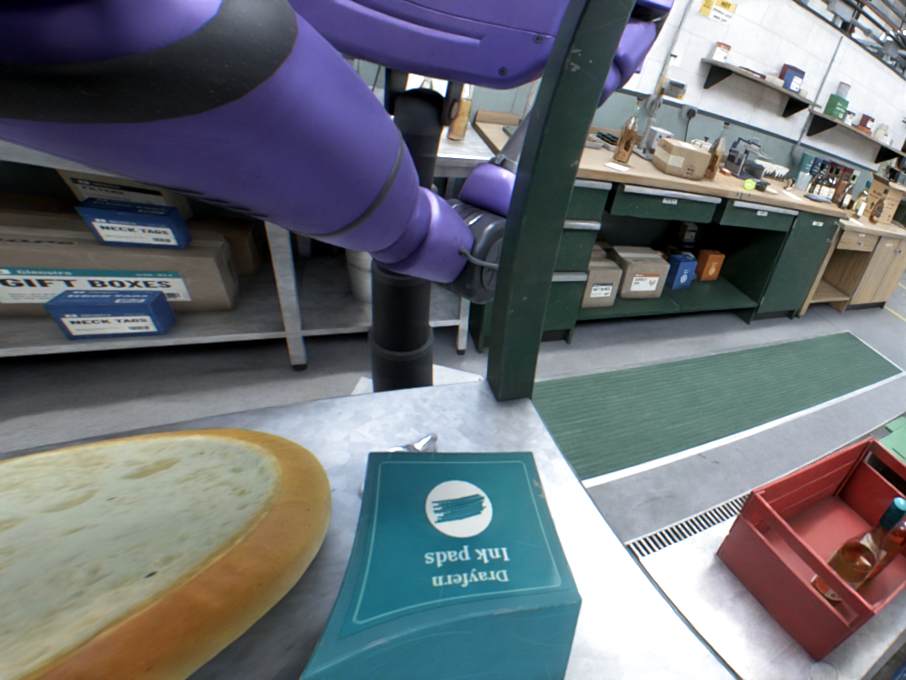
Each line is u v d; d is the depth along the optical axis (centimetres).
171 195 121.4
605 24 25.7
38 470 15.8
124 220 102.6
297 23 21.3
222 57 18.5
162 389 108.3
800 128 341.7
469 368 171.9
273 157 21.2
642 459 170.2
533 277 32.6
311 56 21.5
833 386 276.2
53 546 14.5
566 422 170.8
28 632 13.3
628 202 195.6
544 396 177.9
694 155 211.3
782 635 71.7
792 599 71.6
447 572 12.7
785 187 297.3
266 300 125.3
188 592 14.0
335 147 23.8
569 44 25.1
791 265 302.7
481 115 184.9
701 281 301.9
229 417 23.1
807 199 295.2
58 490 15.5
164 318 104.9
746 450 198.0
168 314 106.4
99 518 15.0
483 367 176.4
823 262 330.9
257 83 19.3
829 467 96.2
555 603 13.8
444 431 30.2
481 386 36.3
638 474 162.9
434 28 55.6
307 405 25.4
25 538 14.6
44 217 106.9
